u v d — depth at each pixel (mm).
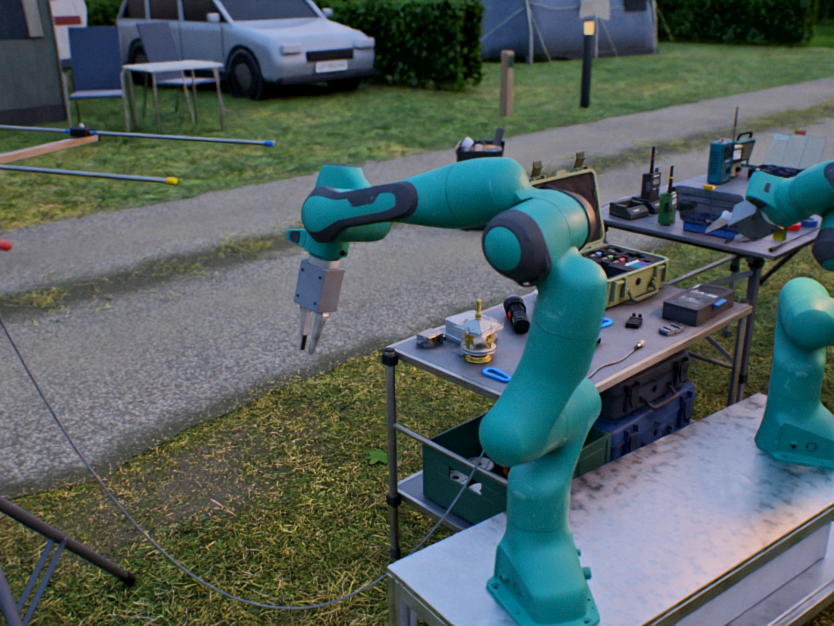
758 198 1709
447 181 1399
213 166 7261
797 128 8727
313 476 2707
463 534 1730
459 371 1995
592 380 1942
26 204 6113
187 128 9210
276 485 2661
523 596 1497
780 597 1927
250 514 2518
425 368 2043
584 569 1530
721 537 1710
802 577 1990
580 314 1316
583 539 1710
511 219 1279
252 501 2579
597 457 2190
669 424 2464
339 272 1700
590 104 10564
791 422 1963
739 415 2186
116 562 2316
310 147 7968
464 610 1521
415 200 1419
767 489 1868
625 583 1584
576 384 1385
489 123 9079
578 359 1357
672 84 12555
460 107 10530
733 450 2024
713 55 16892
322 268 1679
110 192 6434
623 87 12324
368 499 2583
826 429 1946
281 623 2081
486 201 1358
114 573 2148
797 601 1914
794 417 1962
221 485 2663
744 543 1691
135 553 2352
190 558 2328
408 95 11533
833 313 1824
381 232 1604
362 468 2748
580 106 10330
